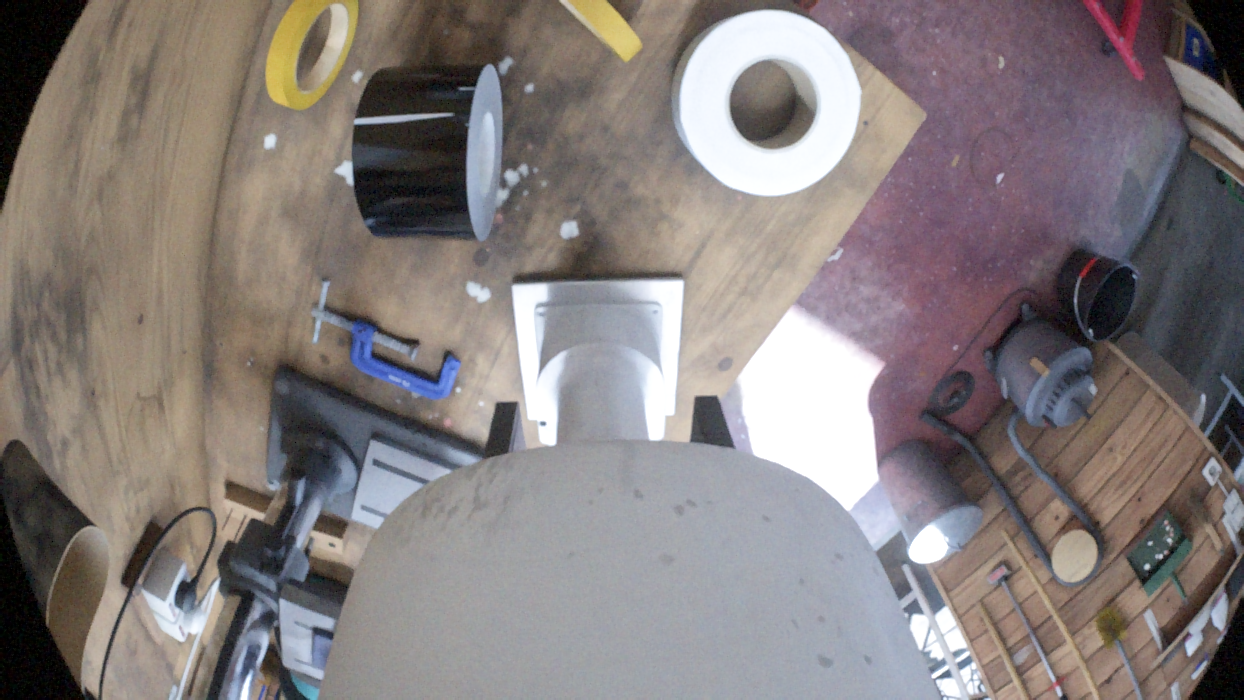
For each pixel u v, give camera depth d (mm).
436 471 588
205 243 427
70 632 119
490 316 522
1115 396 1400
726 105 379
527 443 618
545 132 429
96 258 243
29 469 129
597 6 287
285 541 415
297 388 523
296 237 452
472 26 372
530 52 390
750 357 576
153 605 401
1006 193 1389
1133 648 923
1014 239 1481
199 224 400
